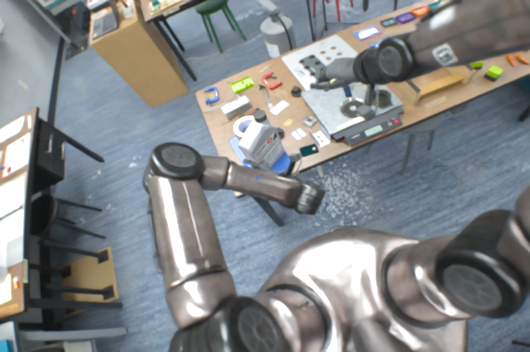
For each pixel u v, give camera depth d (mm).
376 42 1264
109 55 1968
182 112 2413
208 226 427
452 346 392
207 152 2138
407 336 404
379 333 266
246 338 302
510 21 205
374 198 1665
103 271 1852
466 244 294
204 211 444
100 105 2771
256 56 2526
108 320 1695
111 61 2014
